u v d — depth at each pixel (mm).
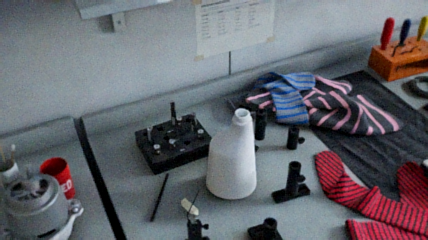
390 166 970
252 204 895
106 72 1000
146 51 1013
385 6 1266
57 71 947
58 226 784
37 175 791
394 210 873
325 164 971
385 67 1204
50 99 979
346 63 1281
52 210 750
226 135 827
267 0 1076
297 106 1077
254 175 885
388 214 867
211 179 881
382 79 1220
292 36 1179
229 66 1152
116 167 976
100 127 1051
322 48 1255
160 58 1040
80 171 968
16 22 851
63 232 784
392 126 1043
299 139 974
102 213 881
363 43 1281
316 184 934
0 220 871
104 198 1128
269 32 1137
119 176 956
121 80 1029
